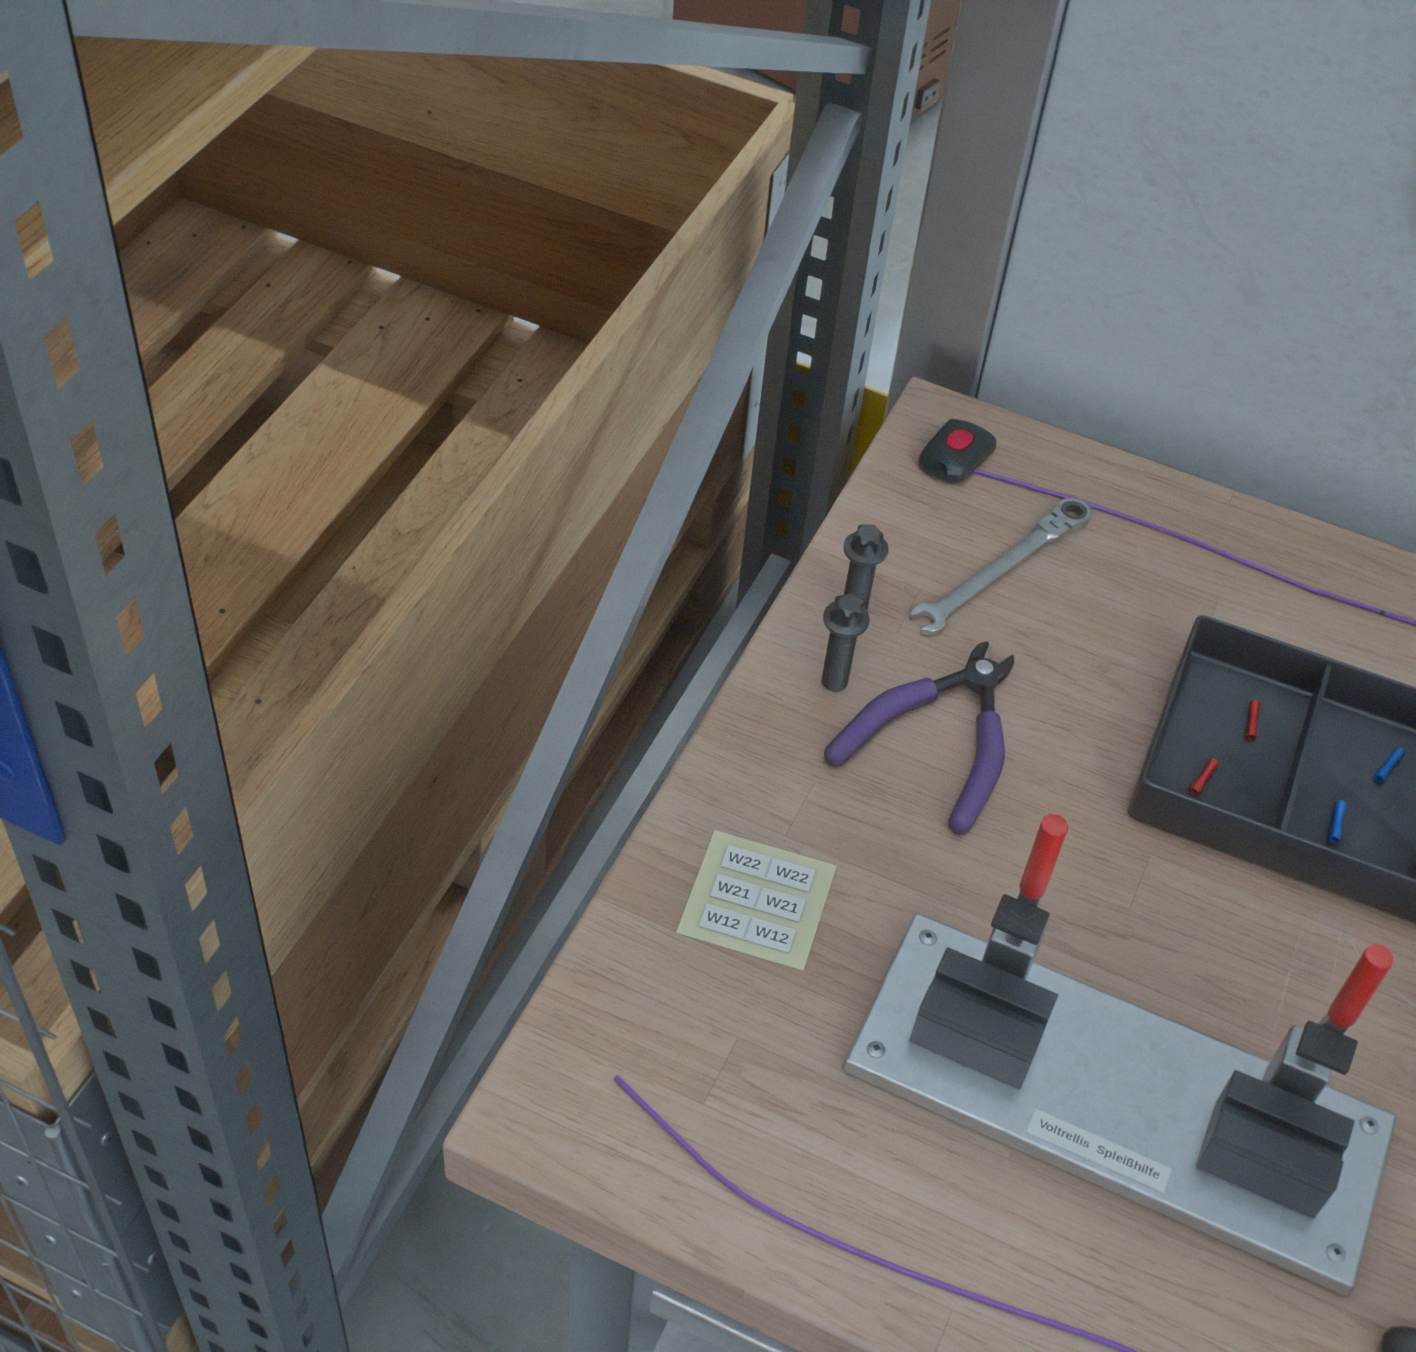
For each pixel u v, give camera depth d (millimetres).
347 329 2230
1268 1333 889
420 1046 1556
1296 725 1124
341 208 2226
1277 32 1063
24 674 818
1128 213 1184
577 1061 957
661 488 1632
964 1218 916
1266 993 1008
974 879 1043
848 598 1076
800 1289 888
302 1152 1250
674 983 989
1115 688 1138
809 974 998
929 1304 888
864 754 1094
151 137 928
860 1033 964
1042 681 1138
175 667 851
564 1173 918
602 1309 1175
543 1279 1785
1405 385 1183
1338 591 1202
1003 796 1081
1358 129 1082
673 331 1754
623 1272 1119
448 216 2161
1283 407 1233
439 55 2005
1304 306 1175
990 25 1125
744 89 1874
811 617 1159
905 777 1085
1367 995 845
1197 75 1101
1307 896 1050
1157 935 1027
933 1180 928
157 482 780
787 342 1902
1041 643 1158
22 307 657
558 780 1588
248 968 1054
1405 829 1080
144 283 2227
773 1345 956
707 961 999
